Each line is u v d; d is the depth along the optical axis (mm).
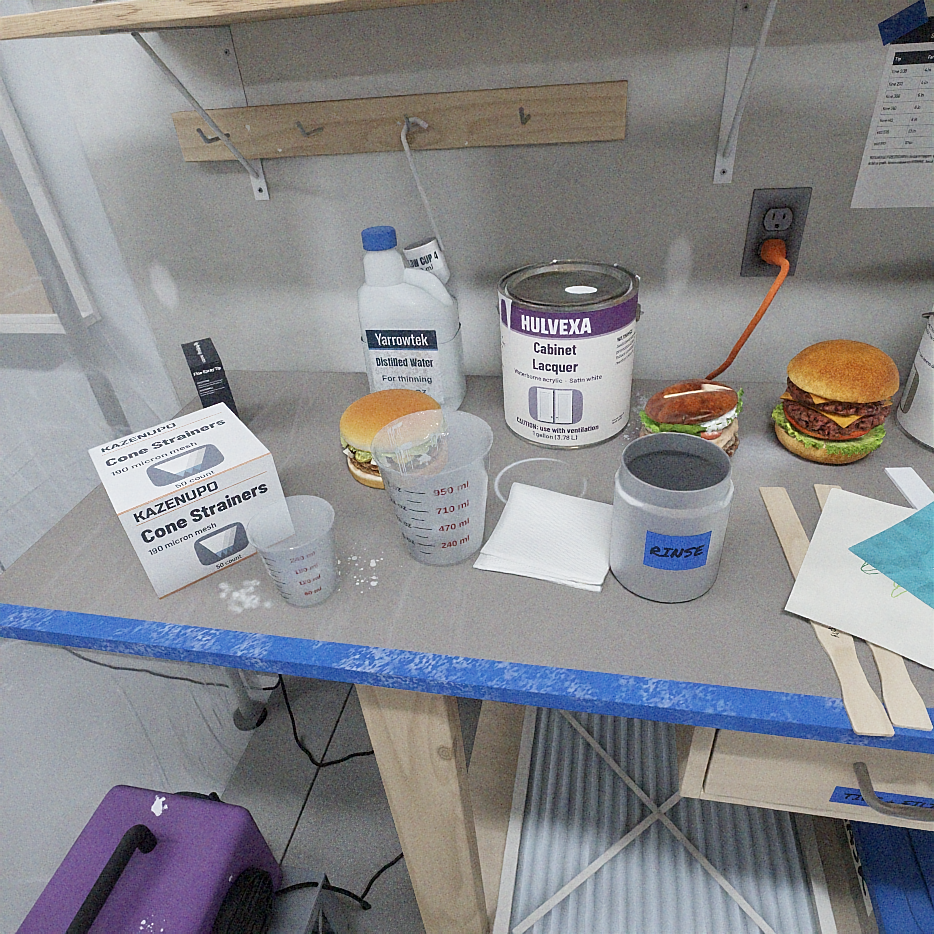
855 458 731
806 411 729
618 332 741
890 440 780
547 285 790
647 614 585
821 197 807
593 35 756
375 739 660
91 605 647
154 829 850
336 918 1055
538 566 637
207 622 616
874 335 891
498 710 1306
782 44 726
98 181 982
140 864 814
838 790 560
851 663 521
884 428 802
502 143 826
